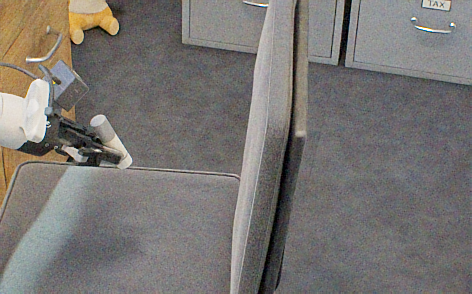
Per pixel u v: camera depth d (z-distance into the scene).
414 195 2.671
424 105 2.985
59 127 1.570
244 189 1.624
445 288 2.413
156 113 2.901
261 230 1.482
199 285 1.743
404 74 3.098
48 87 1.489
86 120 2.862
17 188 1.923
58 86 1.510
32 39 2.281
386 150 2.813
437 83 3.076
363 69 3.117
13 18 2.148
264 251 1.527
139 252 1.801
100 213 1.883
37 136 1.459
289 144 1.450
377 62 3.092
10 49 2.159
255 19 3.086
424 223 2.588
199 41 3.169
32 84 1.489
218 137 2.827
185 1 3.095
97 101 2.934
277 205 1.519
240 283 1.551
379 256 2.489
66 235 1.830
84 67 3.064
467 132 2.893
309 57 3.127
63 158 2.639
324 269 2.448
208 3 3.084
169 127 2.853
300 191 2.665
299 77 1.500
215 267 1.777
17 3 2.156
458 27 2.970
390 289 2.404
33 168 1.973
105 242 1.825
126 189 1.930
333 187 2.683
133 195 1.919
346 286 2.407
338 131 2.871
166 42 3.187
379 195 2.666
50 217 1.864
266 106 1.431
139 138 2.809
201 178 1.970
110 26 3.171
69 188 1.929
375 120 2.918
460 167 2.769
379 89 3.038
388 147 2.824
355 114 2.936
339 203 2.635
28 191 1.911
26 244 1.793
